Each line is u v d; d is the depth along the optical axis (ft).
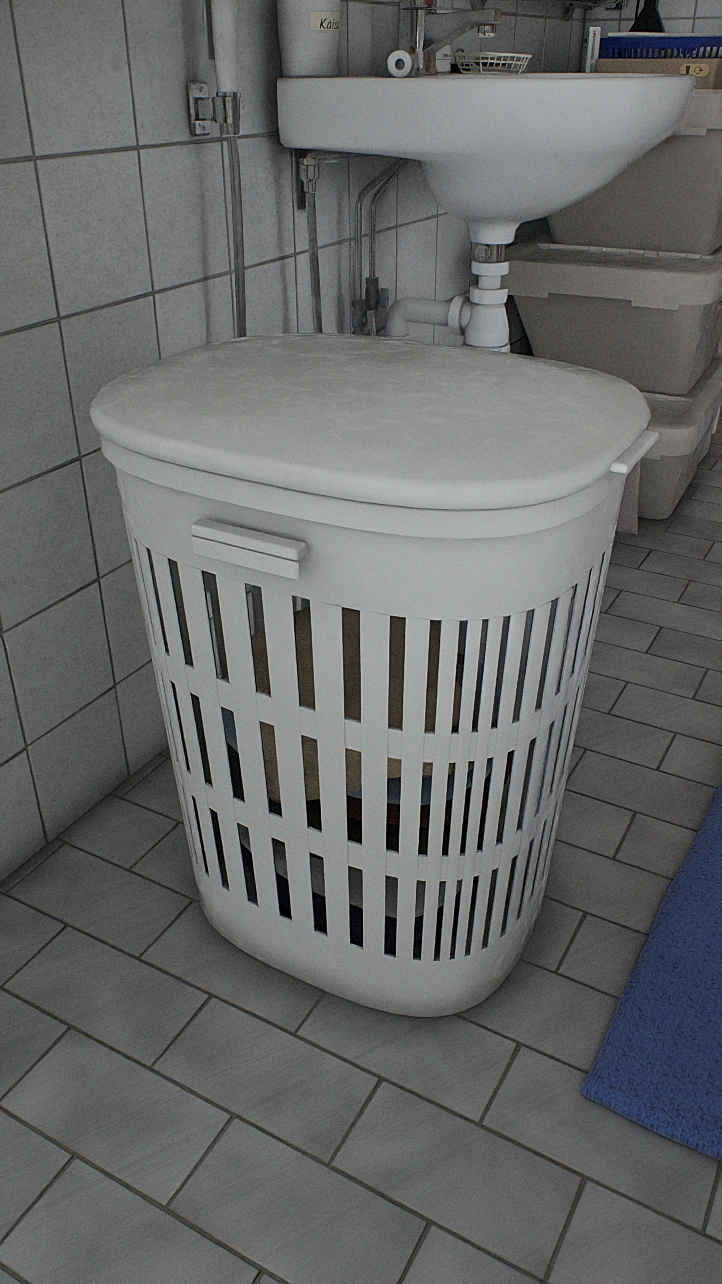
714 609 5.847
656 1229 2.751
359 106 3.973
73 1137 2.992
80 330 3.581
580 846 4.092
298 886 3.224
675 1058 3.176
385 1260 2.682
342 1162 2.921
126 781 4.469
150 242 3.781
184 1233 2.746
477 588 2.446
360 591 2.508
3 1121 3.038
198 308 4.118
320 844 3.064
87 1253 2.700
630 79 3.849
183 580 2.812
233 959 3.582
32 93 3.161
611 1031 3.266
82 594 3.927
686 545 6.619
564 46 6.780
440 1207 2.806
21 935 3.684
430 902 3.046
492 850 2.981
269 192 4.343
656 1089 3.081
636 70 5.768
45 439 3.562
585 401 2.722
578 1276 2.645
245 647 2.800
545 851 3.395
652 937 3.615
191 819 3.443
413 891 3.027
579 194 4.422
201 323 4.158
